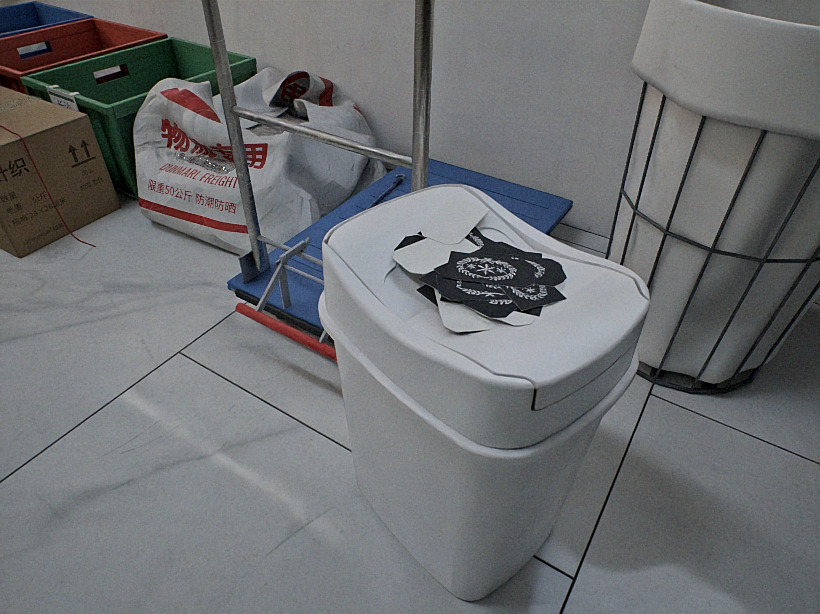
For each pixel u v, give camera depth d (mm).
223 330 1135
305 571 767
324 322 619
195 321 1154
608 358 492
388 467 689
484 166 1512
